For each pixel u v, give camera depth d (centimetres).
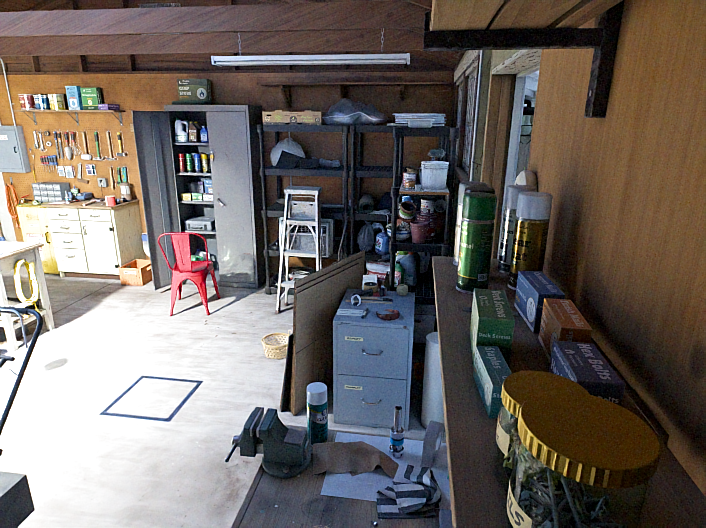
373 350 274.4
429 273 423.8
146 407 308.7
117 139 547.4
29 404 311.1
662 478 45.4
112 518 222.7
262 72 500.8
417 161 503.6
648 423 53.7
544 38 76.9
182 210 530.1
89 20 293.1
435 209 382.1
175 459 261.6
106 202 519.6
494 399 53.5
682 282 53.6
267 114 455.8
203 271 451.8
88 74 529.6
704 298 49.4
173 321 440.4
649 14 64.9
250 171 488.8
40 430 285.2
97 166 561.4
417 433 284.7
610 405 33.6
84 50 387.8
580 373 51.7
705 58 51.4
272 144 521.7
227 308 471.6
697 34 53.2
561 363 56.0
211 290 521.1
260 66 507.9
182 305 478.5
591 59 86.5
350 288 328.6
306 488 123.0
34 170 575.6
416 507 115.5
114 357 373.2
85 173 566.5
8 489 195.3
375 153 507.7
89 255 539.7
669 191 57.4
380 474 127.9
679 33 57.0
